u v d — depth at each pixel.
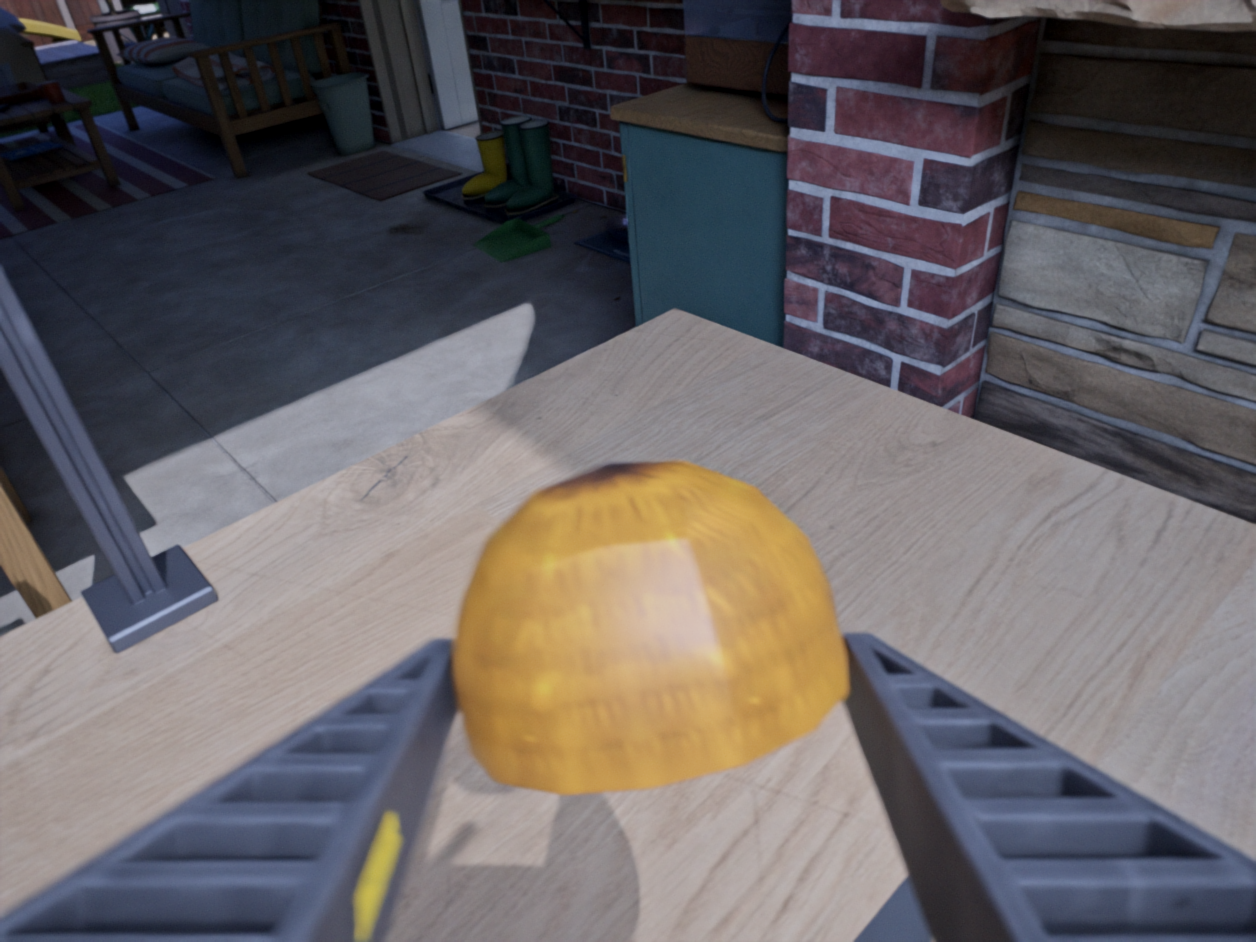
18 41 5.110
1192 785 0.370
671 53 3.022
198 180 4.573
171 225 4.006
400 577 0.526
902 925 0.334
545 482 0.592
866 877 0.351
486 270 3.213
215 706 0.457
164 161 4.970
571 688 0.103
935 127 1.148
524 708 0.106
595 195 3.679
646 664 0.101
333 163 4.616
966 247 1.210
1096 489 0.532
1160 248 1.116
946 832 0.085
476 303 2.981
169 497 2.193
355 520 0.577
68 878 0.080
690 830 0.375
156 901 0.080
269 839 0.089
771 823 0.374
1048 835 0.086
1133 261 1.140
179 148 5.213
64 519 2.157
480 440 0.642
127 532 0.491
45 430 0.444
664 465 0.122
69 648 0.503
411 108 4.807
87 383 2.760
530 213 3.592
